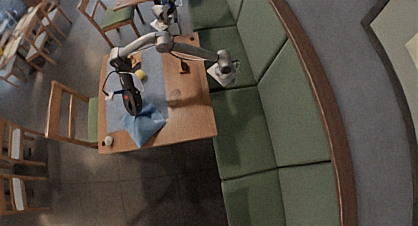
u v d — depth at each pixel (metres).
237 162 1.149
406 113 0.268
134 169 1.585
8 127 1.725
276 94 1.003
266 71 1.086
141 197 1.515
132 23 1.593
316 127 0.685
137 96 0.813
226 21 1.463
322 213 0.649
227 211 1.076
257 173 1.148
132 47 0.631
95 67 1.903
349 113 0.555
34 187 1.489
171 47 0.663
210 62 1.340
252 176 1.128
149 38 0.624
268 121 1.170
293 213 0.921
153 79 0.993
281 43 0.845
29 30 1.223
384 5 0.237
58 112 0.931
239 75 1.307
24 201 1.043
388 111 0.355
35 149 1.629
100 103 0.965
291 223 0.942
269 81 1.061
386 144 0.373
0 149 0.844
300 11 0.696
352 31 0.429
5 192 1.030
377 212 0.387
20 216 1.336
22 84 1.937
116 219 1.449
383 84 0.358
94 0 2.348
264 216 1.049
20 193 1.033
